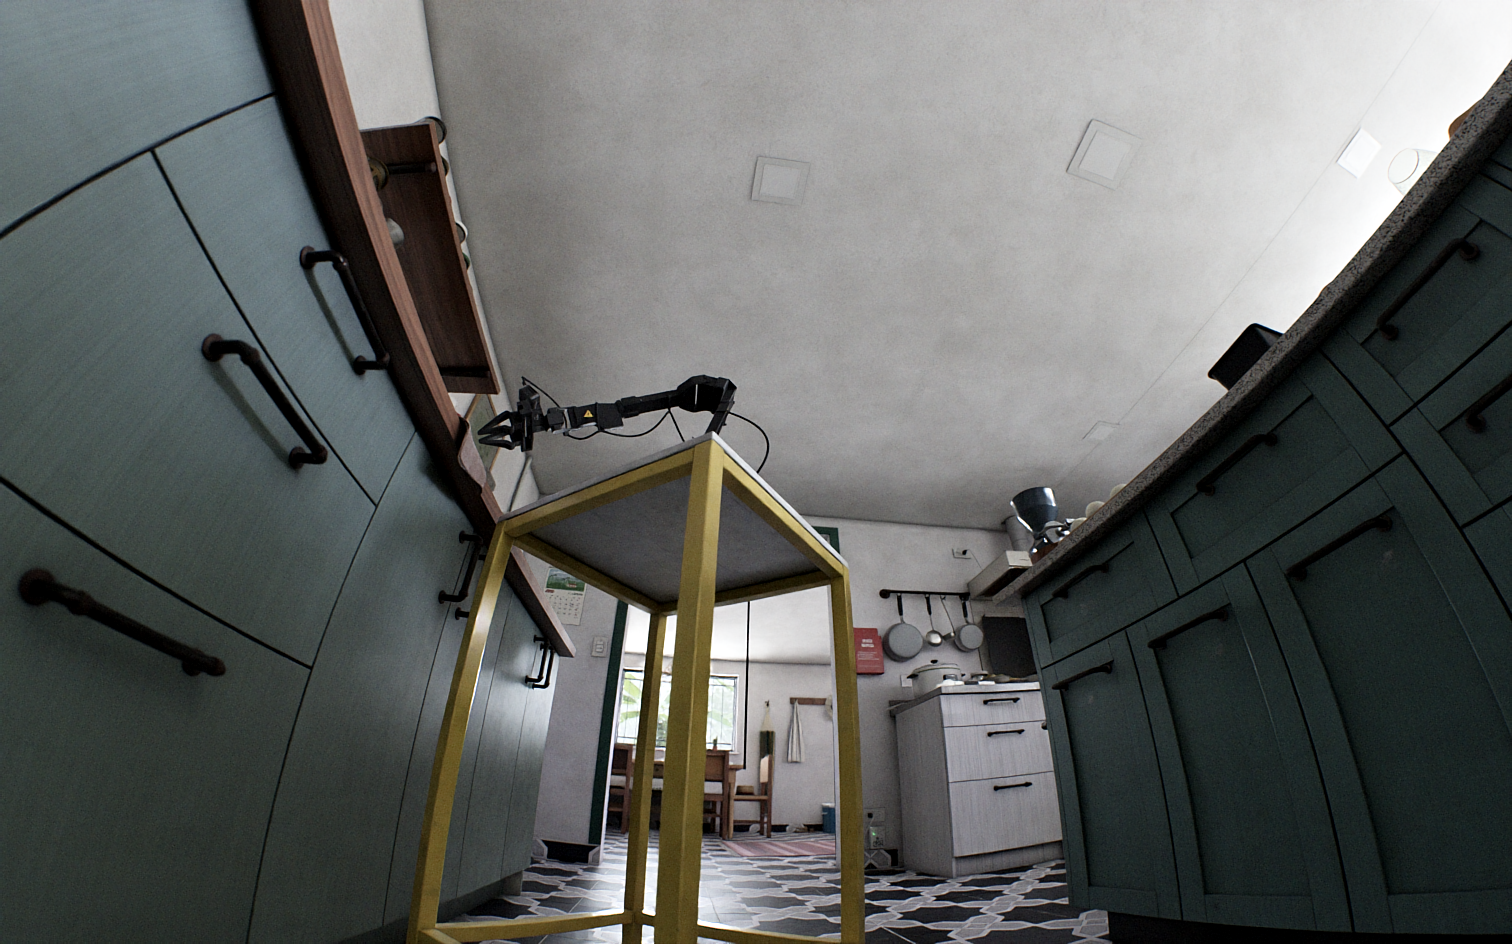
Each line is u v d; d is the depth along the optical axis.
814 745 5.770
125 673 0.232
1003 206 1.529
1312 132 0.987
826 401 2.453
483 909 0.995
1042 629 1.089
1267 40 0.798
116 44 0.129
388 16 0.834
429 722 0.754
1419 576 0.331
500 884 1.190
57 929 0.124
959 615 3.036
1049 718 1.001
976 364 2.193
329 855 0.443
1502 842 0.171
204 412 0.306
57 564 0.184
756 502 0.769
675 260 1.812
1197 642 0.663
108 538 0.224
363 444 0.555
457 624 0.878
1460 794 0.229
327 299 0.437
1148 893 0.596
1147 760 0.702
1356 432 0.419
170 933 0.207
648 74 1.207
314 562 0.476
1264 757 0.491
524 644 1.300
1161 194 1.363
